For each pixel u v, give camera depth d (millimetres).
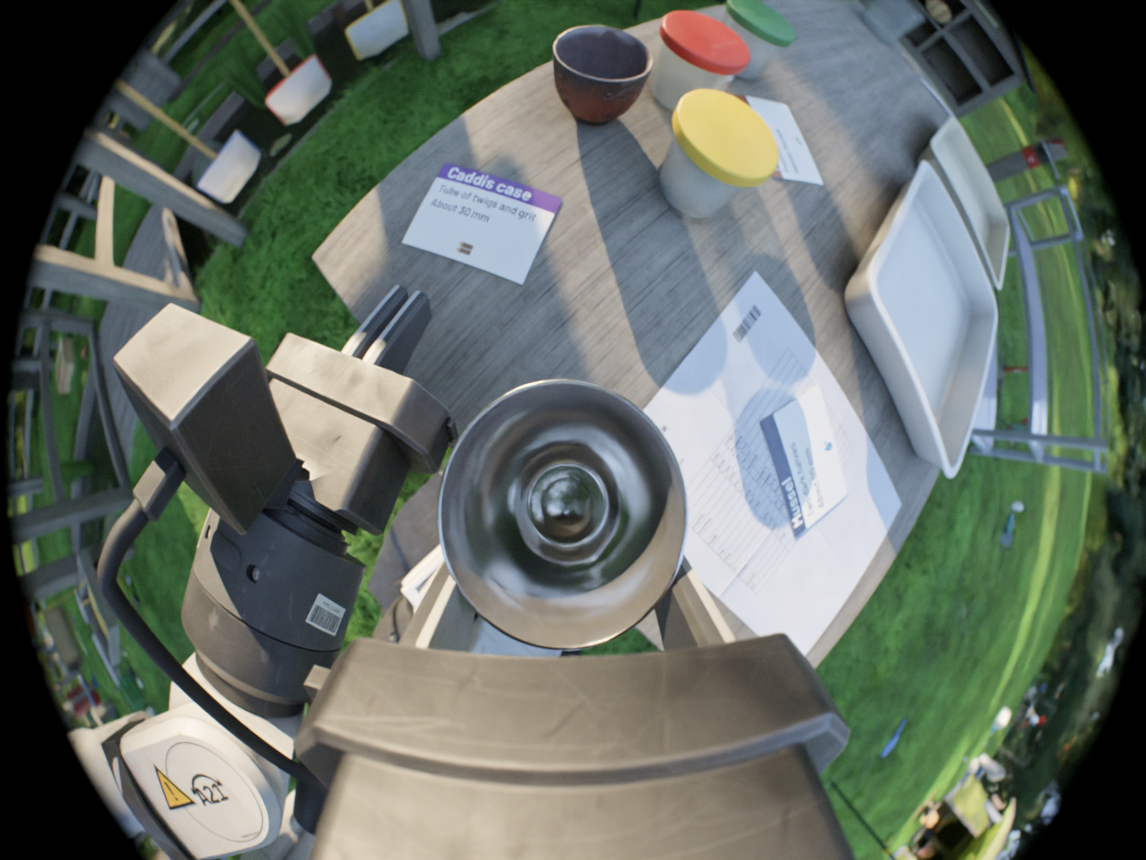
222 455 60
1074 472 2015
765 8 162
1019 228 612
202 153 736
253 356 63
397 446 155
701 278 258
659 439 108
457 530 112
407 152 867
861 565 297
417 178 227
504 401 108
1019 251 617
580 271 248
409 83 844
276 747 82
